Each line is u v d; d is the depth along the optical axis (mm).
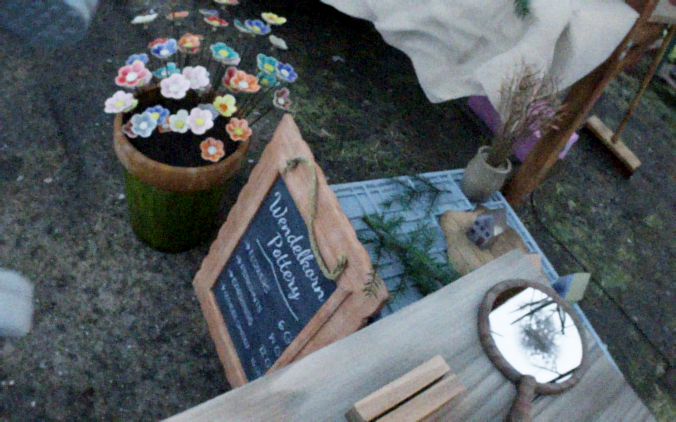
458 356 478
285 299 1022
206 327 1263
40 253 1236
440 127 2078
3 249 1204
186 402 1127
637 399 501
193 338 1234
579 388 491
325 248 920
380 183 1046
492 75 1067
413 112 2088
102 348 1141
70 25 122
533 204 1867
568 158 2243
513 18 1074
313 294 958
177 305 1276
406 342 472
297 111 1882
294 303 1001
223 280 1206
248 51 2038
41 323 1124
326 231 927
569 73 1177
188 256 1376
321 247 928
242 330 1143
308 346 961
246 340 1130
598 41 1159
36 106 1539
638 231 2065
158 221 1245
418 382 421
